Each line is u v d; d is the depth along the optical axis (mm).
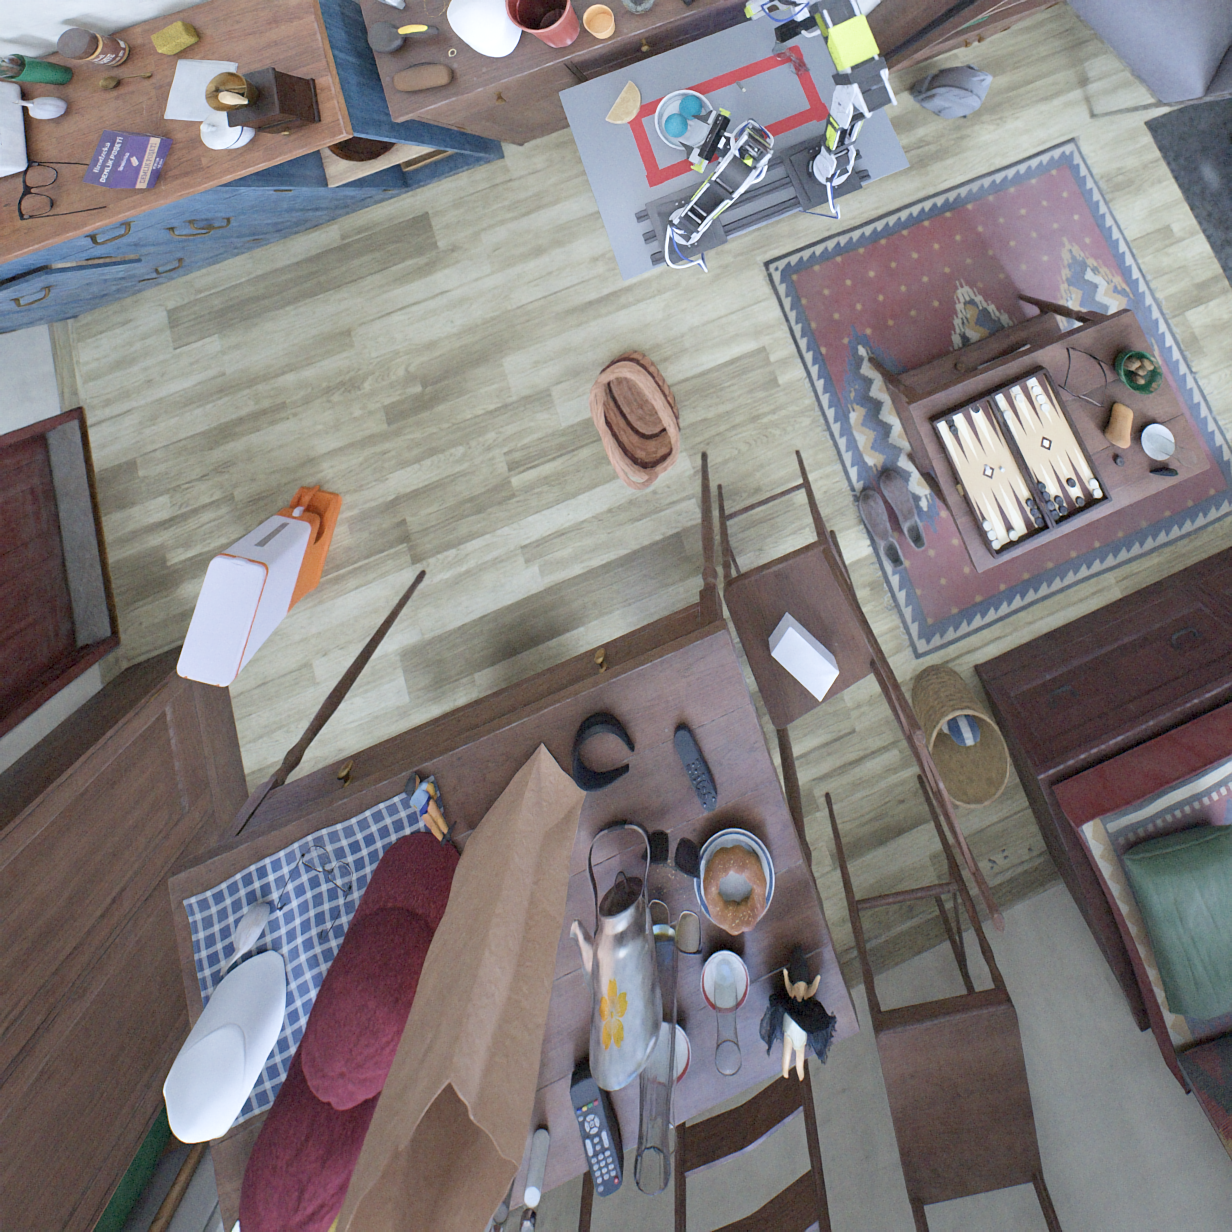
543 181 1841
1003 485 1265
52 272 1113
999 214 1820
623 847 895
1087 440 1291
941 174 1849
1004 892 1462
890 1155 1161
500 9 1010
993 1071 1075
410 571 1626
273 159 972
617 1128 831
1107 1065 1167
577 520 1653
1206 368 1738
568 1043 849
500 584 1621
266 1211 666
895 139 1132
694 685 938
